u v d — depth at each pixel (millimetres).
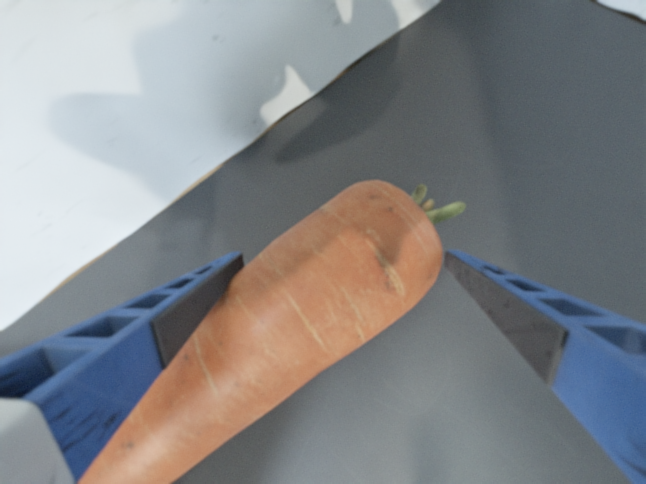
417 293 96
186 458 82
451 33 441
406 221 92
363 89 456
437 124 400
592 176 325
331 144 441
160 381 82
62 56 275
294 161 452
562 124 352
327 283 85
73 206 402
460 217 353
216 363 80
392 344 331
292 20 363
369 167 410
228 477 337
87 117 328
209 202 476
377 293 87
